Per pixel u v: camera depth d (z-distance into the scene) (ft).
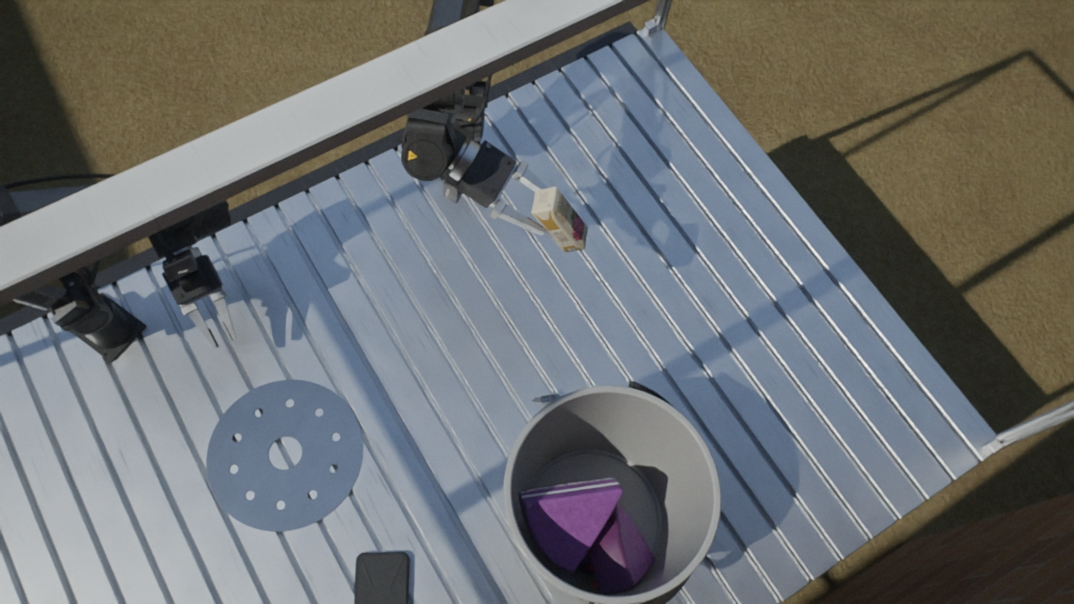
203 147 1.604
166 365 4.574
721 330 4.800
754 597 4.257
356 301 4.765
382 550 4.299
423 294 4.800
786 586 4.284
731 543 4.353
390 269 4.851
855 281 4.957
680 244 4.996
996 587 4.119
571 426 4.106
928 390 4.720
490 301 4.803
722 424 4.591
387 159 5.125
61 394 4.487
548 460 4.391
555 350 4.709
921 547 6.515
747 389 4.673
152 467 4.365
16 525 4.226
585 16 1.769
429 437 4.490
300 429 4.469
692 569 3.516
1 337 4.591
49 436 4.406
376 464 4.426
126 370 4.553
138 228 1.547
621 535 3.866
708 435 4.605
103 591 4.128
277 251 4.860
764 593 4.266
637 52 5.516
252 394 4.529
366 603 4.125
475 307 4.784
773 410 4.676
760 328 4.816
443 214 5.000
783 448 4.556
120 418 4.453
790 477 4.498
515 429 4.528
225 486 4.340
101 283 4.747
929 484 4.517
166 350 4.606
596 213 5.049
